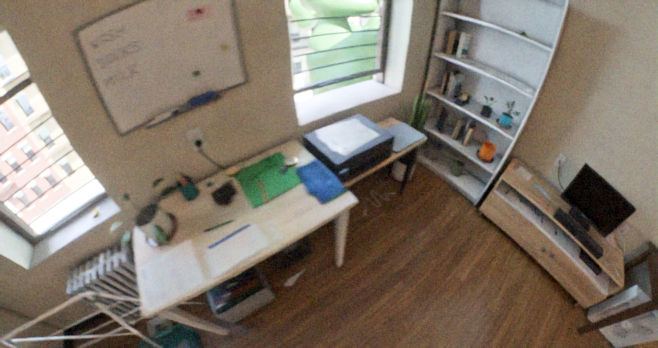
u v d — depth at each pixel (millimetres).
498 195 1423
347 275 1395
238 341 1056
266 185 978
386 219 1713
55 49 288
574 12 608
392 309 1215
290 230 817
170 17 530
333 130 1221
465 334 1035
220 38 699
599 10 461
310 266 1444
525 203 1323
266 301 1214
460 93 1712
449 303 1202
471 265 1378
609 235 794
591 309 815
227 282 1107
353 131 1212
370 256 1491
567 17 668
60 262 587
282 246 777
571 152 1042
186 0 526
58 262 576
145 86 616
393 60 1496
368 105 1477
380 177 2026
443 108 1761
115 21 401
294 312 1215
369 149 1106
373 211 1773
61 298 628
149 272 647
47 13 208
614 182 753
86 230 675
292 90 1063
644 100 428
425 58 1533
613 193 693
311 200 921
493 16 1114
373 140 1152
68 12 260
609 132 716
